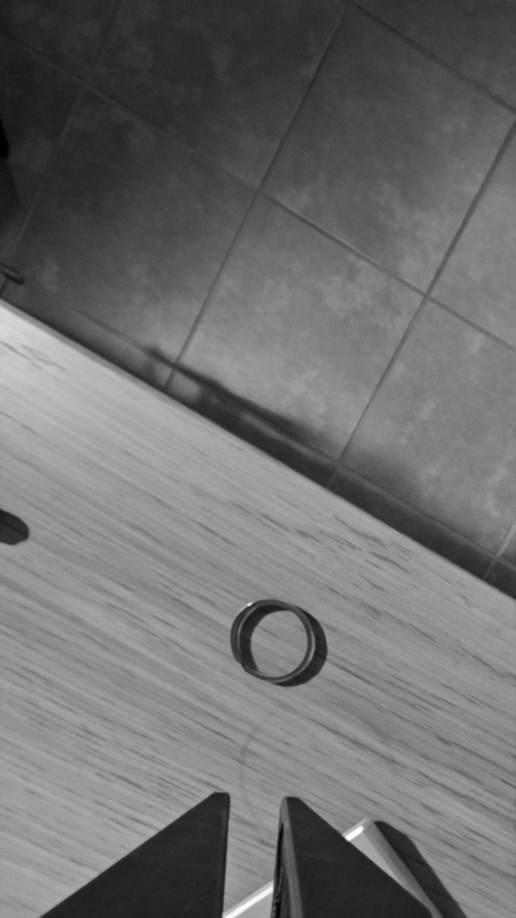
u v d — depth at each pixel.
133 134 0.876
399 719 0.212
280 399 0.924
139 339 0.912
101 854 0.218
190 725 0.212
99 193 0.886
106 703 0.211
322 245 0.896
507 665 0.210
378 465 0.936
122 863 0.099
